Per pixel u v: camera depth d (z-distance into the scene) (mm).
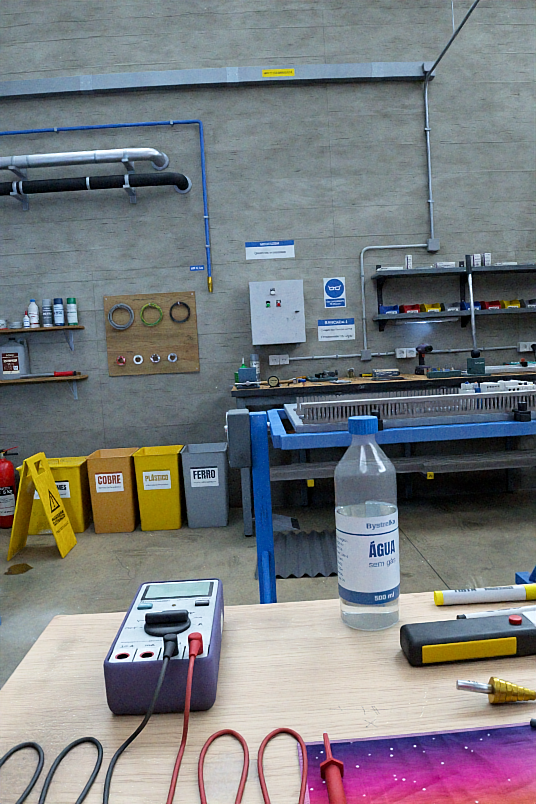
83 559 3432
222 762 425
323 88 4178
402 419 1803
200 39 4122
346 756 421
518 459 3820
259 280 4277
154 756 435
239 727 466
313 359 4311
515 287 4341
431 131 4228
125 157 3975
